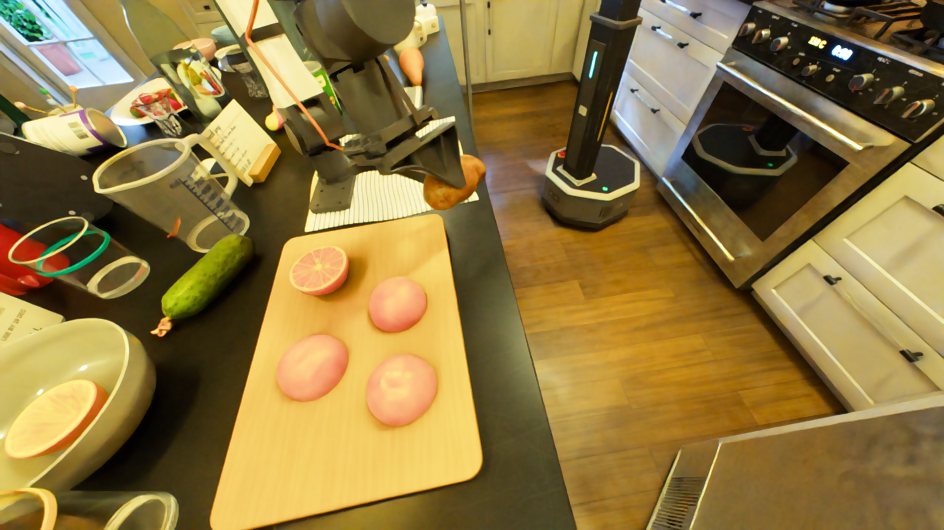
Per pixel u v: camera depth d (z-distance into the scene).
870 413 0.510
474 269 0.431
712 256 1.454
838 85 0.899
